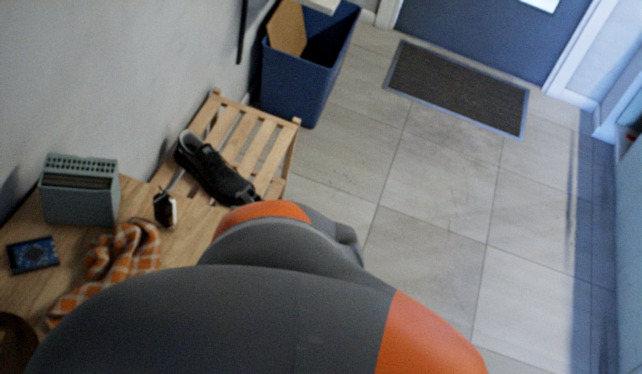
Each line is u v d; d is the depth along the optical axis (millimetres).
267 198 2127
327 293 289
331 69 2294
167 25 1485
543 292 2386
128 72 1368
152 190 1196
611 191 2877
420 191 2525
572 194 2784
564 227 2639
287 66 2321
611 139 3088
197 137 1748
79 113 1218
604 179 2916
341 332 269
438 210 2490
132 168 1592
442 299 2229
